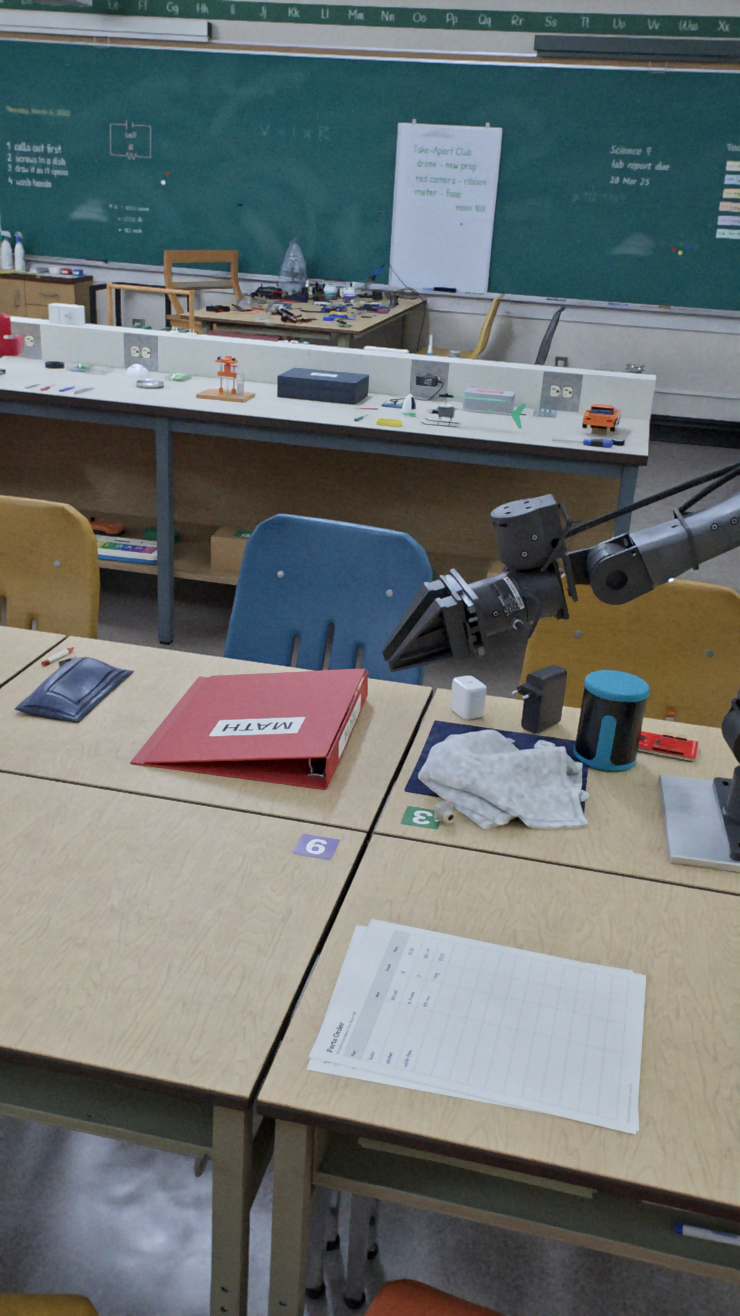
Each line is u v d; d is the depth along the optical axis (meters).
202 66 7.060
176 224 7.430
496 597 1.290
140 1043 1.029
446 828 1.398
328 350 3.810
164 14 7.014
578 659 2.073
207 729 1.571
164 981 1.108
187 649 3.711
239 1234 1.069
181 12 6.989
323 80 6.938
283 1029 1.068
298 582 2.275
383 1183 1.062
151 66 7.125
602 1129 0.967
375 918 1.220
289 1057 1.023
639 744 1.625
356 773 1.513
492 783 1.418
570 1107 0.986
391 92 6.879
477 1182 1.069
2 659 1.790
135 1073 0.997
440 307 7.251
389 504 3.981
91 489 4.209
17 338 2.665
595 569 1.284
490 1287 1.639
